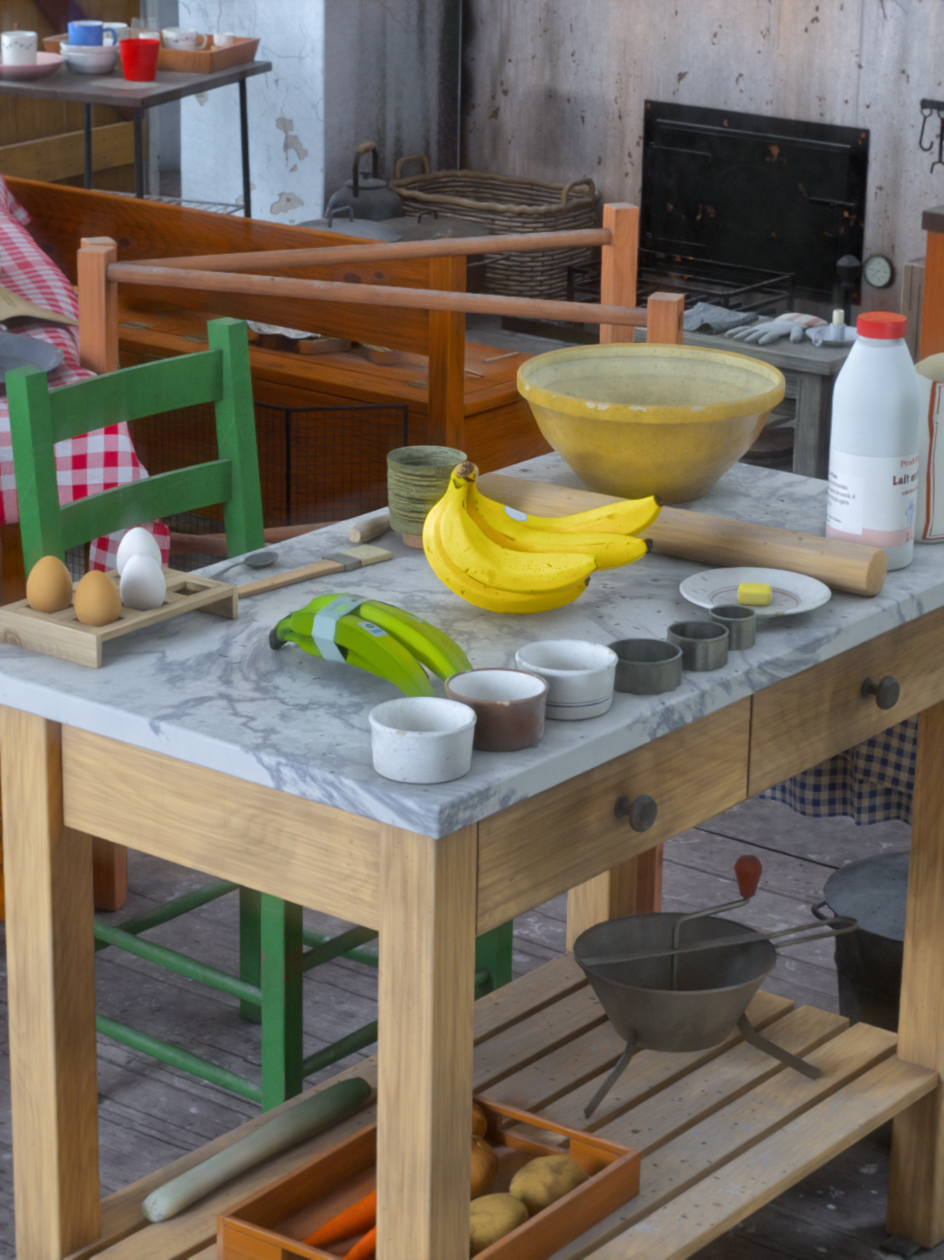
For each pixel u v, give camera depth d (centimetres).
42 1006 299.1
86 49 746.6
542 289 797.0
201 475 384.2
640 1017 338.3
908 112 757.9
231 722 274.6
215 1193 319.9
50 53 752.1
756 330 658.1
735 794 301.0
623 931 352.9
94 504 370.8
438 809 257.0
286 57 800.9
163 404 378.8
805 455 651.4
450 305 400.4
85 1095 304.8
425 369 564.9
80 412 367.6
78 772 291.2
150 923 387.4
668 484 337.6
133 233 574.9
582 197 815.4
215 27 813.0
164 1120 382.5
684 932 354.0
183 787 283.2
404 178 822.4
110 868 438.9
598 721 276.4
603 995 340.3
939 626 326.7
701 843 468.5
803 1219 361.9
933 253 471.4
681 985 353.0
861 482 316.2
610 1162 321.2
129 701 279.2
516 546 301.4
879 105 762.3
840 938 376.2
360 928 362.5
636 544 301.9
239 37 776.8
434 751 260.2
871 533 317.5
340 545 324.8
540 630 299.8
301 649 287.9
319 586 311.6
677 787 292.4
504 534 301.0
